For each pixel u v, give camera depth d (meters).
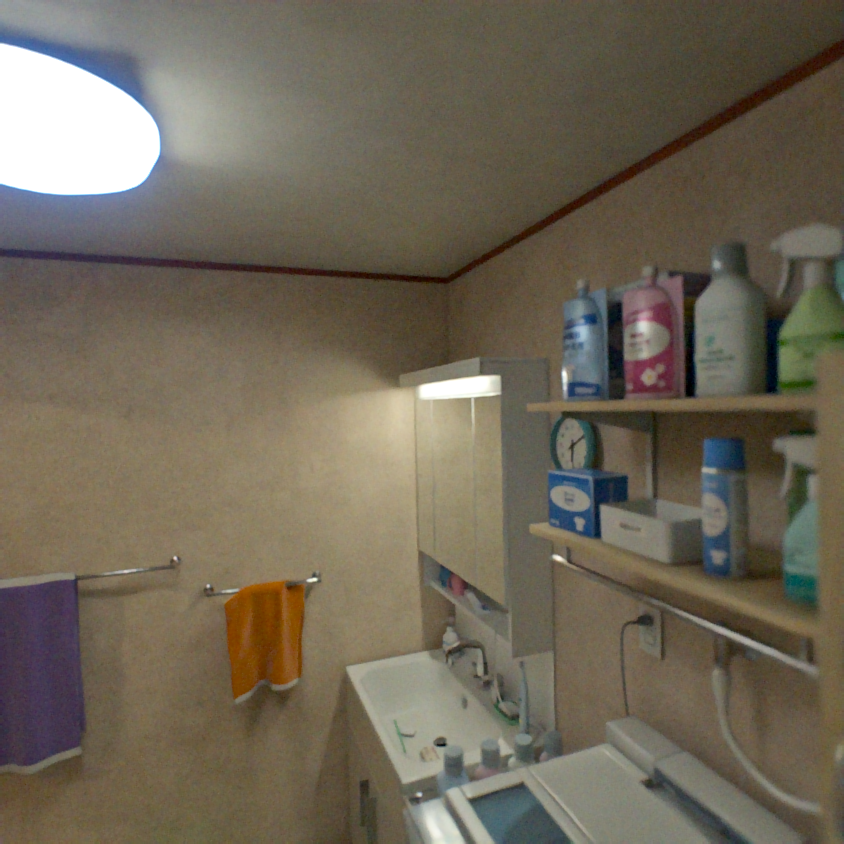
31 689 1.747
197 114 1.030
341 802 2.240
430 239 1.827
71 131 0.888
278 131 1.100
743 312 0.809
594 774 1.139
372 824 1.815
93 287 1.904
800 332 0.724
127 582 1.953
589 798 1.070
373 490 2.270
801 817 0.973
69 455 1.885
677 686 1.232
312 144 1.157
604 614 1.461
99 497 1.919
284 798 2.158
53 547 1.872
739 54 0.894
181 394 2.007
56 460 1.872
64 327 1.875
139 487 1.963
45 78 0.824
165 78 0.917
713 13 0.798
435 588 2.284
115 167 1.003
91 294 1.902
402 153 1.208
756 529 1.036
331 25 0.802
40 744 1.760
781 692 1.000
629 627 1.372
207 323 2.035
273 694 2.138
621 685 1.407
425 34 0.826
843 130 0.871
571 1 0.766
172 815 2.016
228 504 2.070
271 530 2.127
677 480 1.212
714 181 1.097
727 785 1.044
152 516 1.979
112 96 0.900
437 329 2.361
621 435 1.376
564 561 1.197
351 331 2.228
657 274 0.998
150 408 1.972
